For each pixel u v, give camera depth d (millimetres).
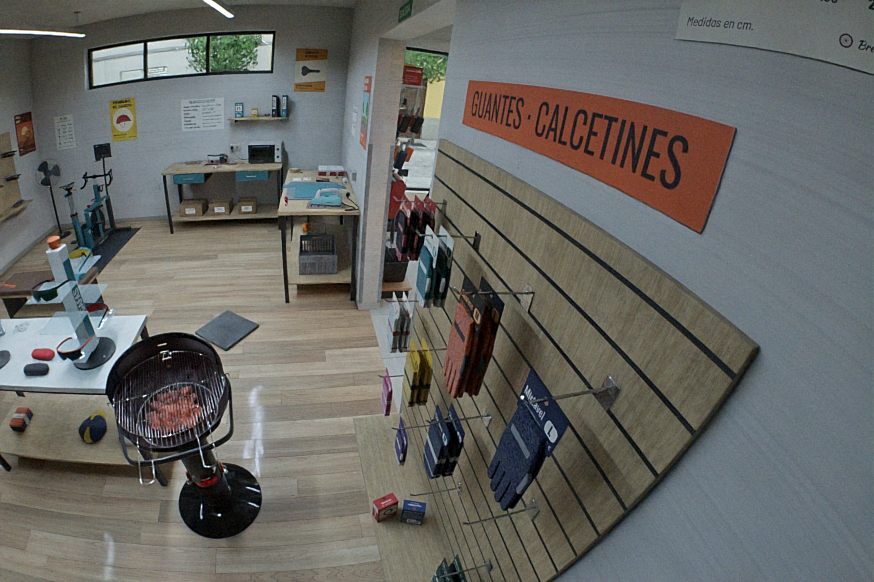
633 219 465
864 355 178
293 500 1793
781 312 266
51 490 1367
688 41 322
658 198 414
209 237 4403
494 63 800
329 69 4376
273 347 2839
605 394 496
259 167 4321
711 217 344
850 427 183
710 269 351
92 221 3640
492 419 858
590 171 535
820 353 223
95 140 3825
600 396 506
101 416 1665
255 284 3589
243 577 1368
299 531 1645
